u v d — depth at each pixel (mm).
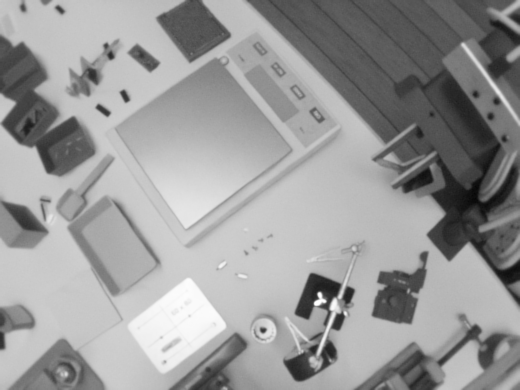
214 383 466
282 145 497
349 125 564
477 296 520
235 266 527
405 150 1341
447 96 378
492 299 519
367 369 503
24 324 481
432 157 406
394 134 1351
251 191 500
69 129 548
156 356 499
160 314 509
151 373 500
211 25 581
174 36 578
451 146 384
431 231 530
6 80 557
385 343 509
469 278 525
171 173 490
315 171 551
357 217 540
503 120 292
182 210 481
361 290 522
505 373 449
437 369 462
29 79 541
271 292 521
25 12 601
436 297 520
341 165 553
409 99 393
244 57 534
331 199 544
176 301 513
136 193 544
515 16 335
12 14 600
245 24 593
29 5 603
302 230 536
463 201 1137
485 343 496
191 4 589
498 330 511
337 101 570
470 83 300
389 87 1383
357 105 1369
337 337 511
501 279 725
